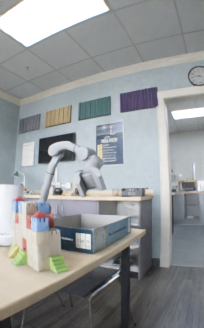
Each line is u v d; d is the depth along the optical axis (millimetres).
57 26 1952
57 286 414
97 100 2986
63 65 2725
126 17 1848
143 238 2083
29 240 501
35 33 2027
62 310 1346
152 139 2582
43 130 3443
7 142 3541
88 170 773
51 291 394
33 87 3308
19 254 514
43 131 3440
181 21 1851
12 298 315
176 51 2385
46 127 3400
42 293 370
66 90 3323
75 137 3115
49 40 2171
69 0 1604
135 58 2589
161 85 2609
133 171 2643
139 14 1798
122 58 2594
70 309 1369
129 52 2460
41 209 563
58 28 1985
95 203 2235
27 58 2484
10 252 560
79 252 649
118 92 2883
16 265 487
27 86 3255
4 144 3477
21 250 526
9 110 3596
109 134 2845
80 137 3074
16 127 3749
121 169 2719
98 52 2460
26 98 3681
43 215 498
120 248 744
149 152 2579
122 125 2774
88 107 3032
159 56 2520
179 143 6054
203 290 1578
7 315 284
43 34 2060
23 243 534
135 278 1992
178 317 1212
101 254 630
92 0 1621
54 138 3211
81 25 1960
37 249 469
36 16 1769
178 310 1307
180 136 6063
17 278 408
